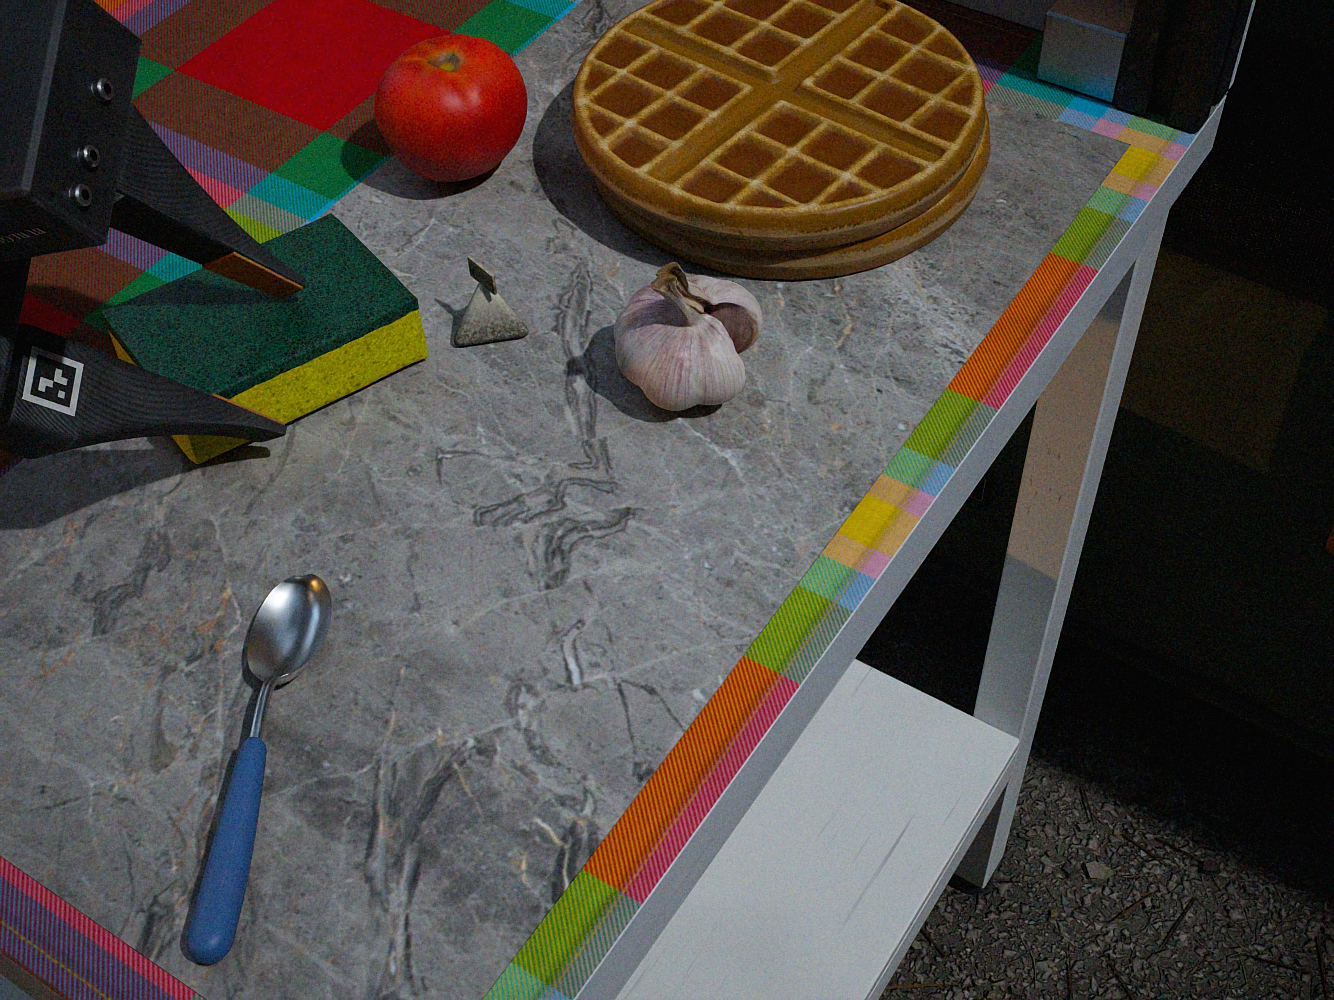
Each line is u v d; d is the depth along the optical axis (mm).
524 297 672
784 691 542
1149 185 712
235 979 479
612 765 524
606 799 516
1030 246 686
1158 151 728
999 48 783
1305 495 1039
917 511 593
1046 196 708
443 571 578
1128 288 804
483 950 483
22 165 427
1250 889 1272
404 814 514
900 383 635
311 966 481
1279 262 939
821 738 1105
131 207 561
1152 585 1169
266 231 705
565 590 571
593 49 720
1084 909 1269
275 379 605
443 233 700
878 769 1088
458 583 574
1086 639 1260
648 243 693
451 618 564
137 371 546
